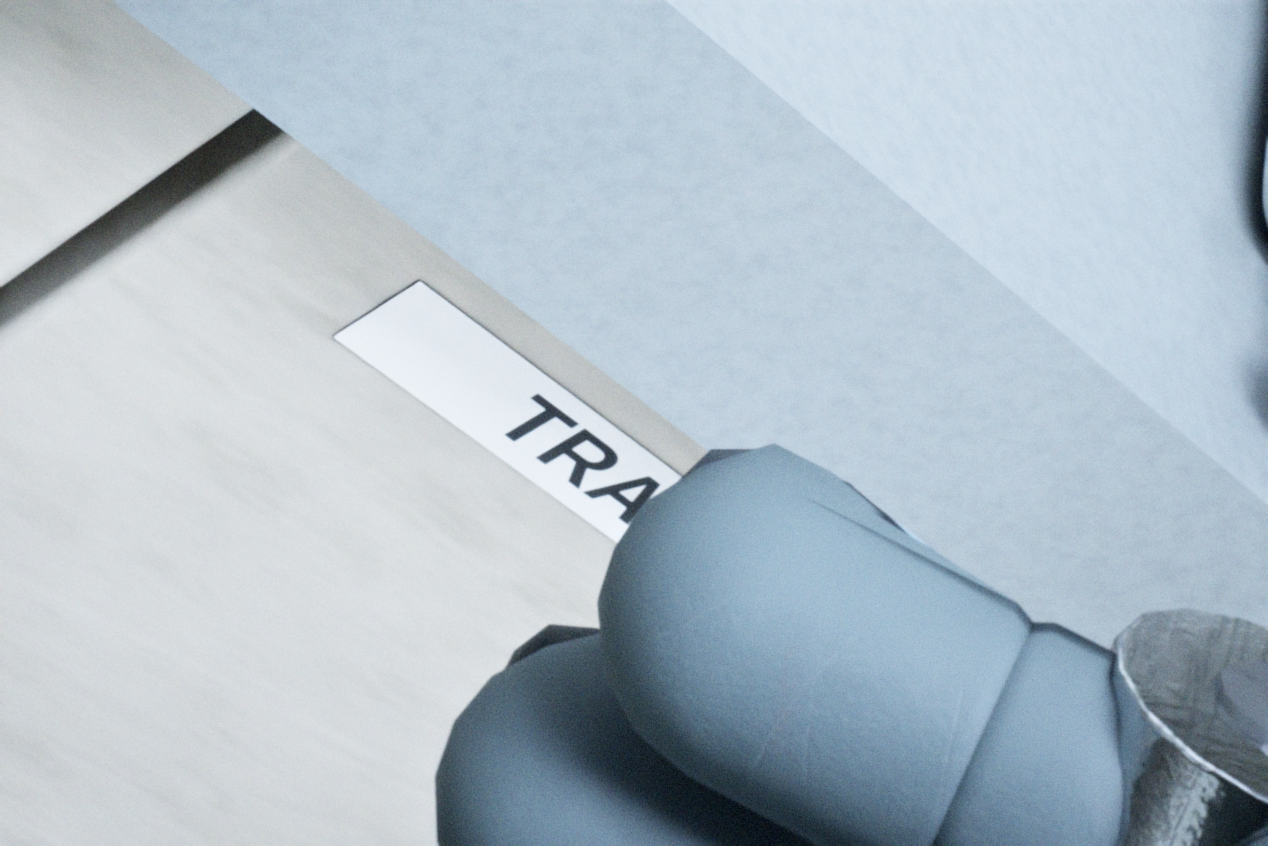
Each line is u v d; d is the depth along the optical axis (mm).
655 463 351
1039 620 344
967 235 310
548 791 159
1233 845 140
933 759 145
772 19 302
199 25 295
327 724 387
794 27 305
